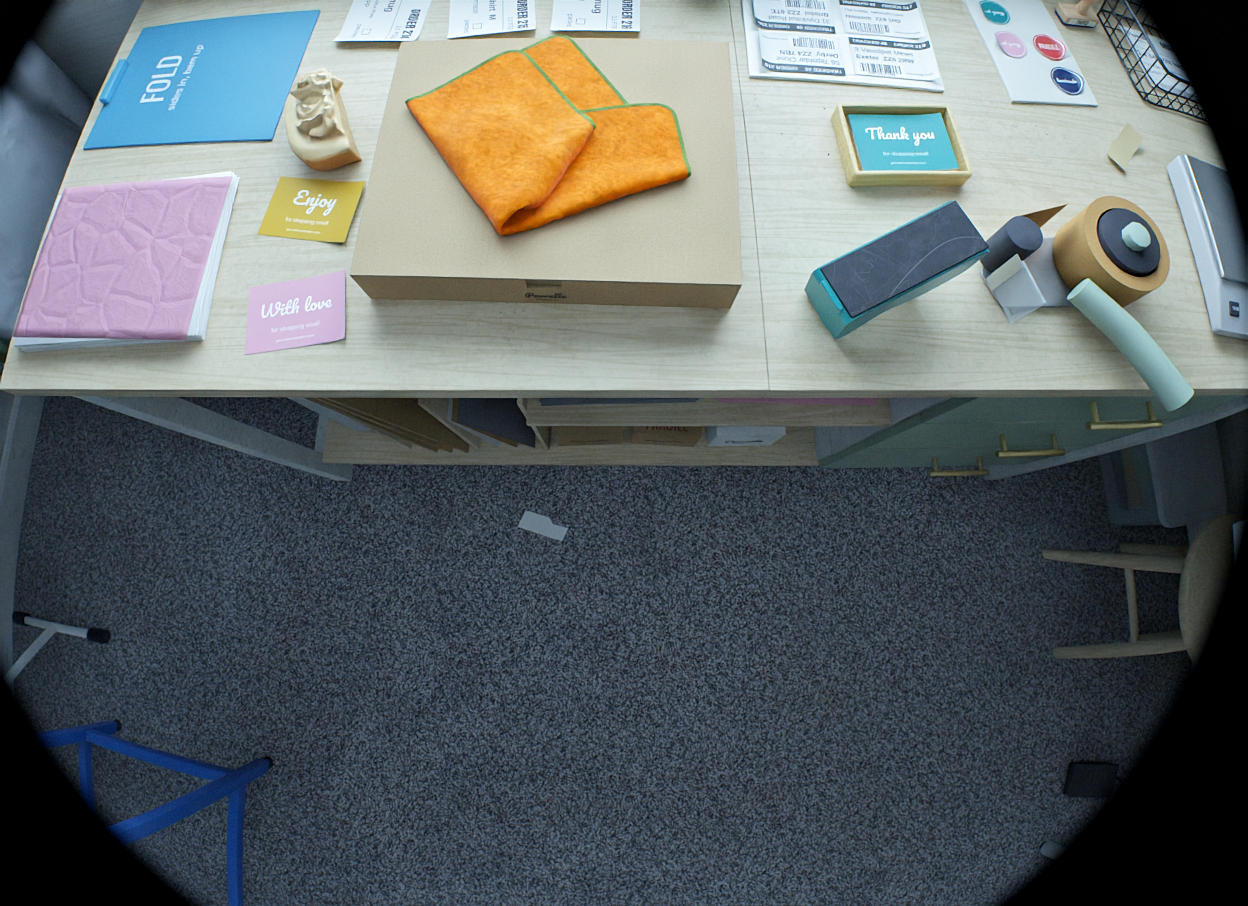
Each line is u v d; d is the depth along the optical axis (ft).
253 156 2.009
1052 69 2.047
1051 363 1.704
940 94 2.022
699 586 4.260
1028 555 4.238
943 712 3.929
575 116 1.774
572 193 1.692
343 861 3.714
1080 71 2.052
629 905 3.613
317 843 3.751
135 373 1.769
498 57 1.873
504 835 3.774
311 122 1.868
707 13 2.154
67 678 4.082
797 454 3.974
